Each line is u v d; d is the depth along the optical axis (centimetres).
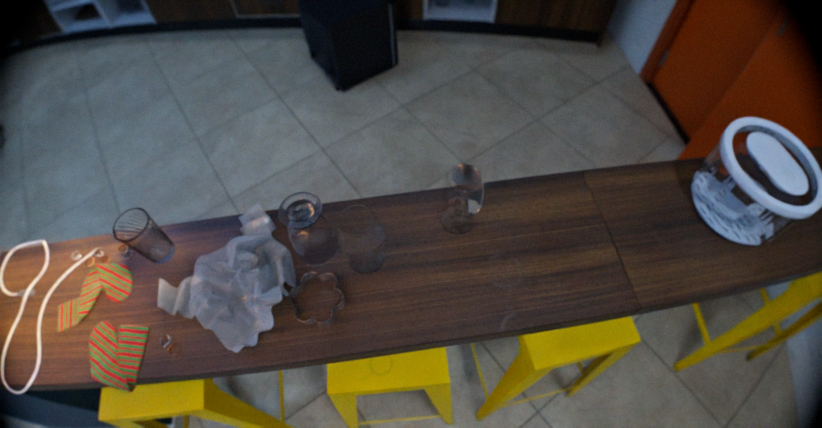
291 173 222.3
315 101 251.3
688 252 77.1
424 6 265.0
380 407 160.2
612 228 80.4
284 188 217.1
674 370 162.8
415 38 282.1
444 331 70.7
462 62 267.0
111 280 76.5
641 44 250.8
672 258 76.5
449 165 222.1
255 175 222.4
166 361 68.9
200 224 83.5
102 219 210.7
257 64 273.2
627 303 72.2
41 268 79.0
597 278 75.0
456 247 79.1
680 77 225.7
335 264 77.9
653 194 84.4
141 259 79.6
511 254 78.0
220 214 209.7
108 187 222.2
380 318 72.2
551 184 86.3
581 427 153.6
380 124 239.4
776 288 173.4
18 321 72.7
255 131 239.7
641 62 253.1
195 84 265.5
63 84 278.1
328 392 91.8
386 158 225.9
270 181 219.9
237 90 259.8
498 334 71.4
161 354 69.5
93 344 70.2
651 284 73.9
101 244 81.7
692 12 203.9
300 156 228.4
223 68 272.9
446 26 280.7
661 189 85.0
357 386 92.3
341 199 212.4
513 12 261.0
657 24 231.0
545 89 251.9
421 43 278.8
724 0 178.5
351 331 71.1
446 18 273.2
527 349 96.2
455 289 74.6
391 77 260.8
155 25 296.0
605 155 223.3
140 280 77.1
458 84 255.7
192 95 259.7
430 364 94.5
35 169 233.4
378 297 74.2
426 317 72.1
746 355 163.8
